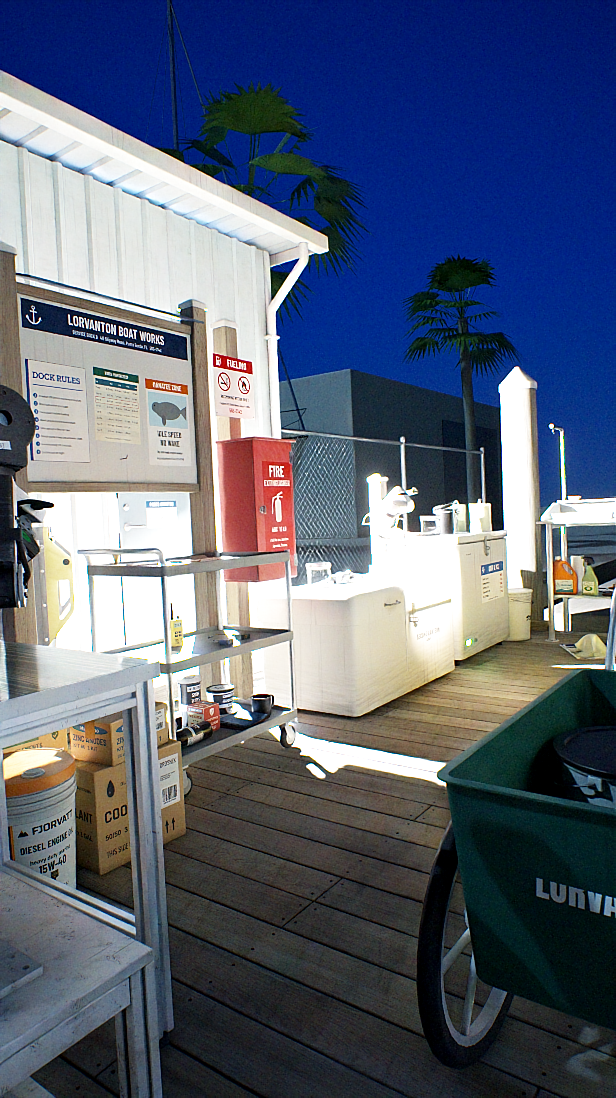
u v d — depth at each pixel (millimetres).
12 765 1966
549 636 5279
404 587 3844
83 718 1232
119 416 2974
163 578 2509
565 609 5564
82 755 2154
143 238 5174
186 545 5470
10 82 3747
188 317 3318
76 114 4087
